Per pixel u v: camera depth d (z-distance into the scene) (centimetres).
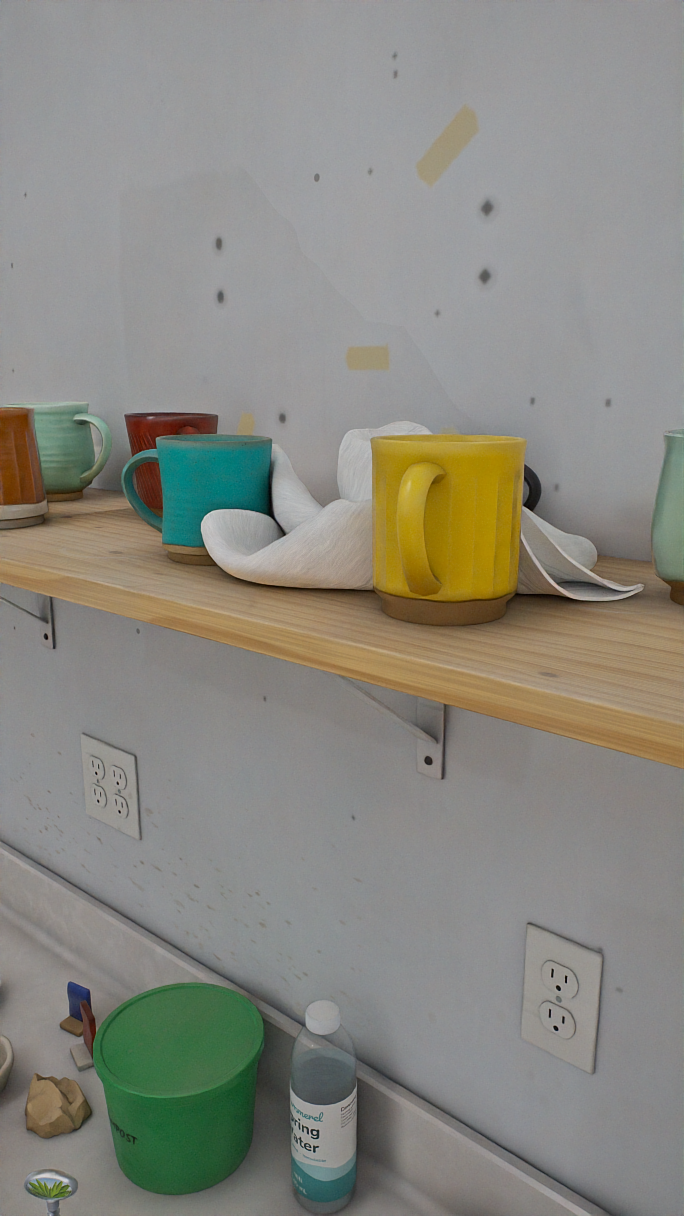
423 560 46.6
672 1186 75.8
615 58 62.4
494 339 72.2
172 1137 91.1
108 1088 91.3
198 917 113.1
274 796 99.6
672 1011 72.8
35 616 120.8
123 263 99.8
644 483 66.5
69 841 130.5
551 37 65.0
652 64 60.9
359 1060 98.4
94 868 127.4
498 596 49.9
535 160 67.4
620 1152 78.6
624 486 67.5
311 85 79.2
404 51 72.8
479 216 71.2
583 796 74.5
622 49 62.0
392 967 92.6
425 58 71.7
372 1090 94.7
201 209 90.6
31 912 137.6
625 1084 77.0
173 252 94.3
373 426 81.6
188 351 95.6
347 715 90.2
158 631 107.8
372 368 80.5
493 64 68.2
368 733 88.8
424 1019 91.0
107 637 114.9
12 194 110.9
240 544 63.4
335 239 80.6
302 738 95.0
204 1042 96.4
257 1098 106.0
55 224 106.4
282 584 58.0
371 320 79.6
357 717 89.4
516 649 45.8
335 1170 89.9
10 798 139.9
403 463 48.1
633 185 63.2
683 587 53.2
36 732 131.0
